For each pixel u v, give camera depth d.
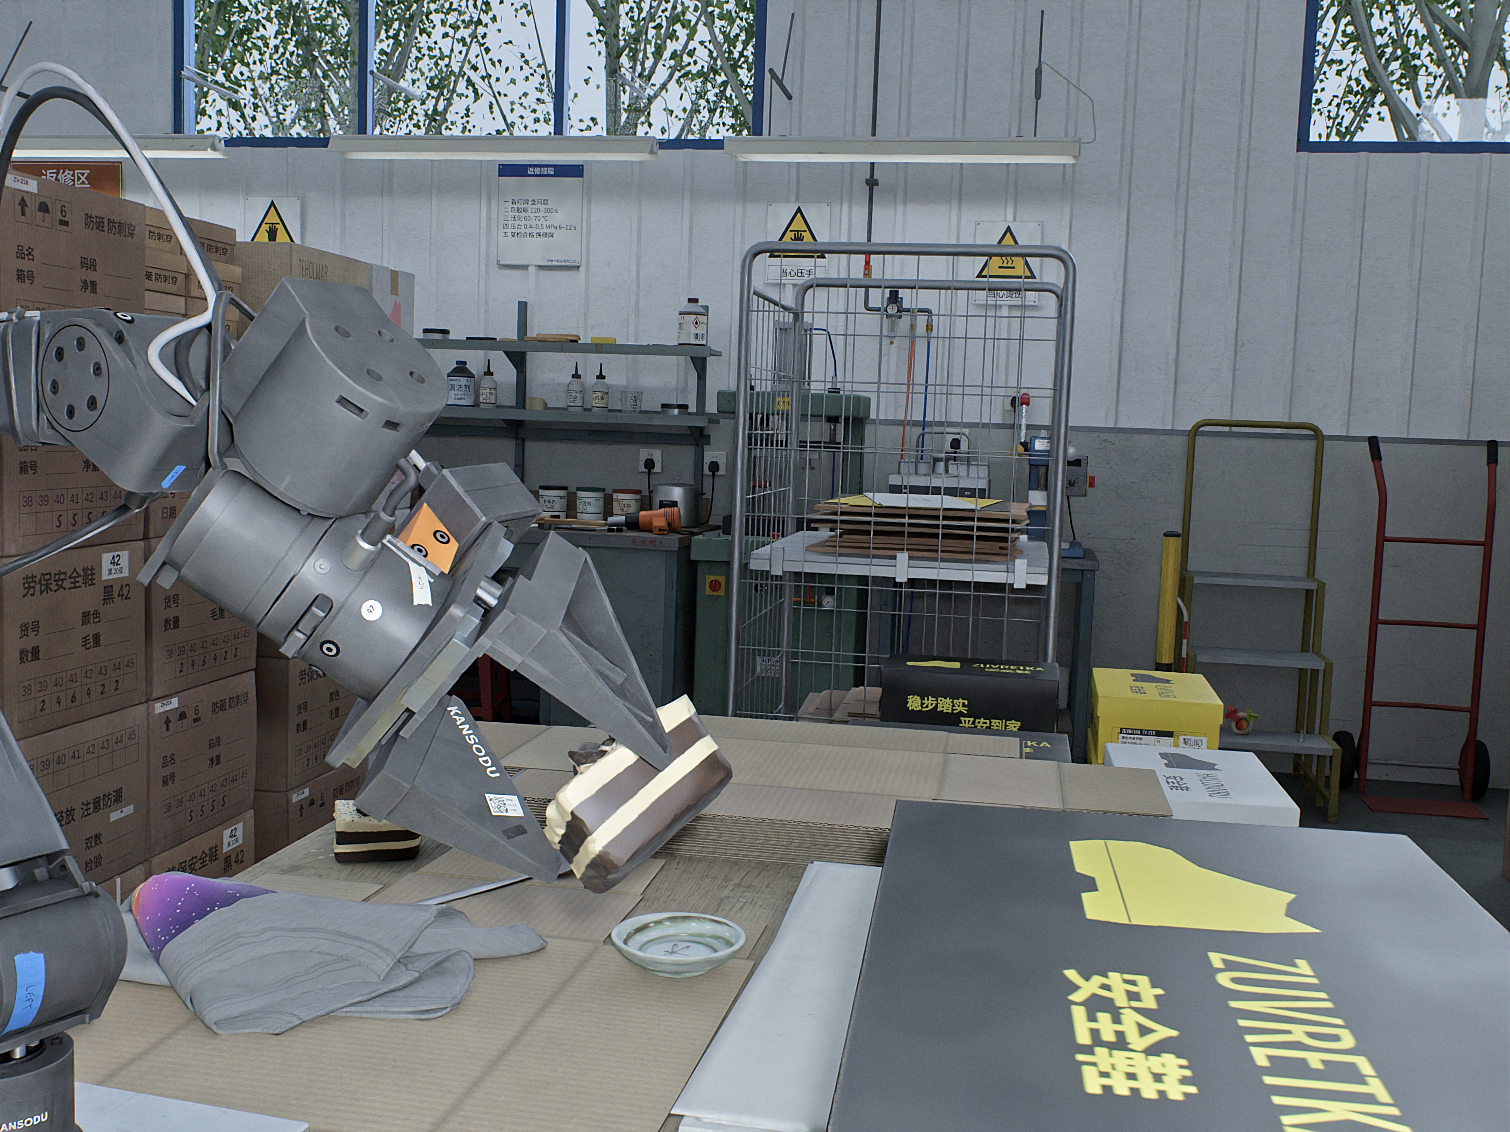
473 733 0.672
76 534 0.820
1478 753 5.071
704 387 5.630
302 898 1.049
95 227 2.613
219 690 3.108
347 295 0.580
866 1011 0.409
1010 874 0.541
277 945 0.997
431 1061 0.900
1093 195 5.388
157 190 0.582
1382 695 5.349
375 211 5.865
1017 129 5.396
